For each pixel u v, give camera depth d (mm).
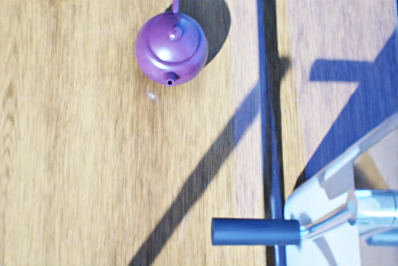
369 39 969
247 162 831
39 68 831
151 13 871
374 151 528
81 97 828
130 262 779
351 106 935
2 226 772
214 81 856
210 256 792
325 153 911
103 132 819
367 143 581
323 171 707
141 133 824
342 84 943
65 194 792
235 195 817
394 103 945
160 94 842
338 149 915
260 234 602
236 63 866
